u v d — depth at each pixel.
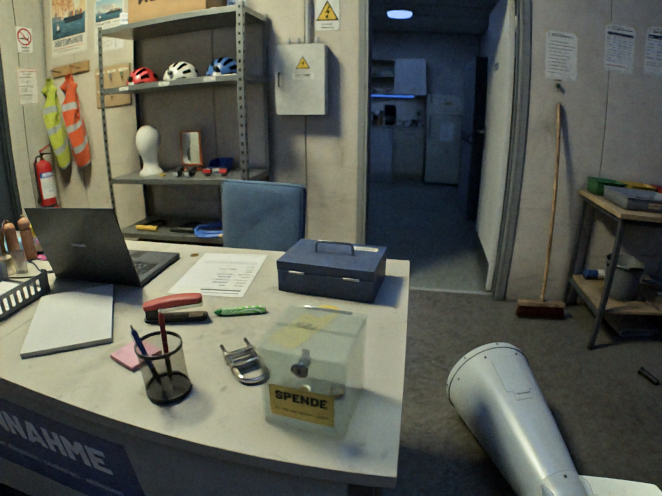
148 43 2.441
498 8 2.402
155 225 2.626
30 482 0.838
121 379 0.668
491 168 2.784
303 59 2.212
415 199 5.341
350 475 0.505
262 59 2.357
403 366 0.730
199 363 0.730
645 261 2.289
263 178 2.622
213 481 0.622
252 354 0.765
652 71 1.893
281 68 2.253
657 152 2.048
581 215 2.243
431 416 1.599
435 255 3.378
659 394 1.555
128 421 0.569
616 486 0.852
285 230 1.713
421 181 6.413
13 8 2.239
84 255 1.000
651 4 1.770
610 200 1.928
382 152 6.313
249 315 0.909
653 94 1.940
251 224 1.777
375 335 0.832
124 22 2.123
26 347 0.710
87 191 2.936
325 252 1.057
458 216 4.559
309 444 0.550
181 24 2.095
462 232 3.987
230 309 0.902
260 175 2.400
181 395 0.629
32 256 1.209
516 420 1.164
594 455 1.289
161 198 2.821
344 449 0.541
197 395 0.644
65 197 3.005
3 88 2.290
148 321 0.859
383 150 6.299
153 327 0.846
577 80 2.033
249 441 0.552
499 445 1.158
